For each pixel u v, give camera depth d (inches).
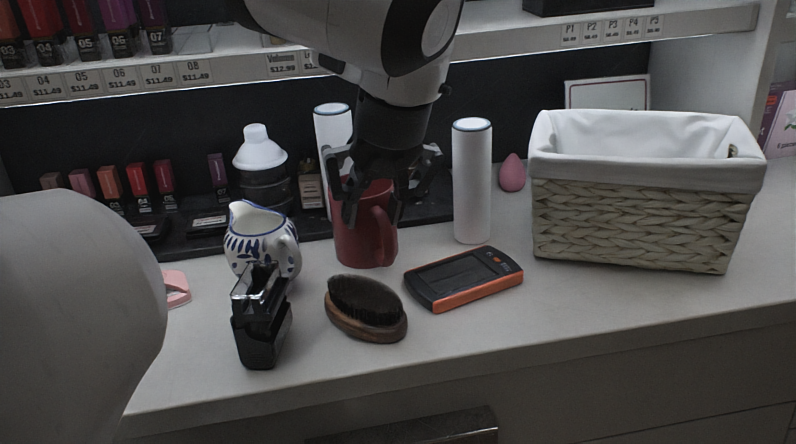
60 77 24.25
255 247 25.01
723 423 29.35
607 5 28.57
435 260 29.12
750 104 30.00
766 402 29.21
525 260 28.67
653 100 38.24
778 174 35.41
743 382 28.22
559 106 38.27
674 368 26.92
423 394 24.88
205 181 36.23
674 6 28.96
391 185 28.03
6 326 8.42
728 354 27.15
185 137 34.81
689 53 34.11
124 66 24.50
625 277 26.98
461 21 28.90
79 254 9.48
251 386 22.18
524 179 35.04
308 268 29.15
